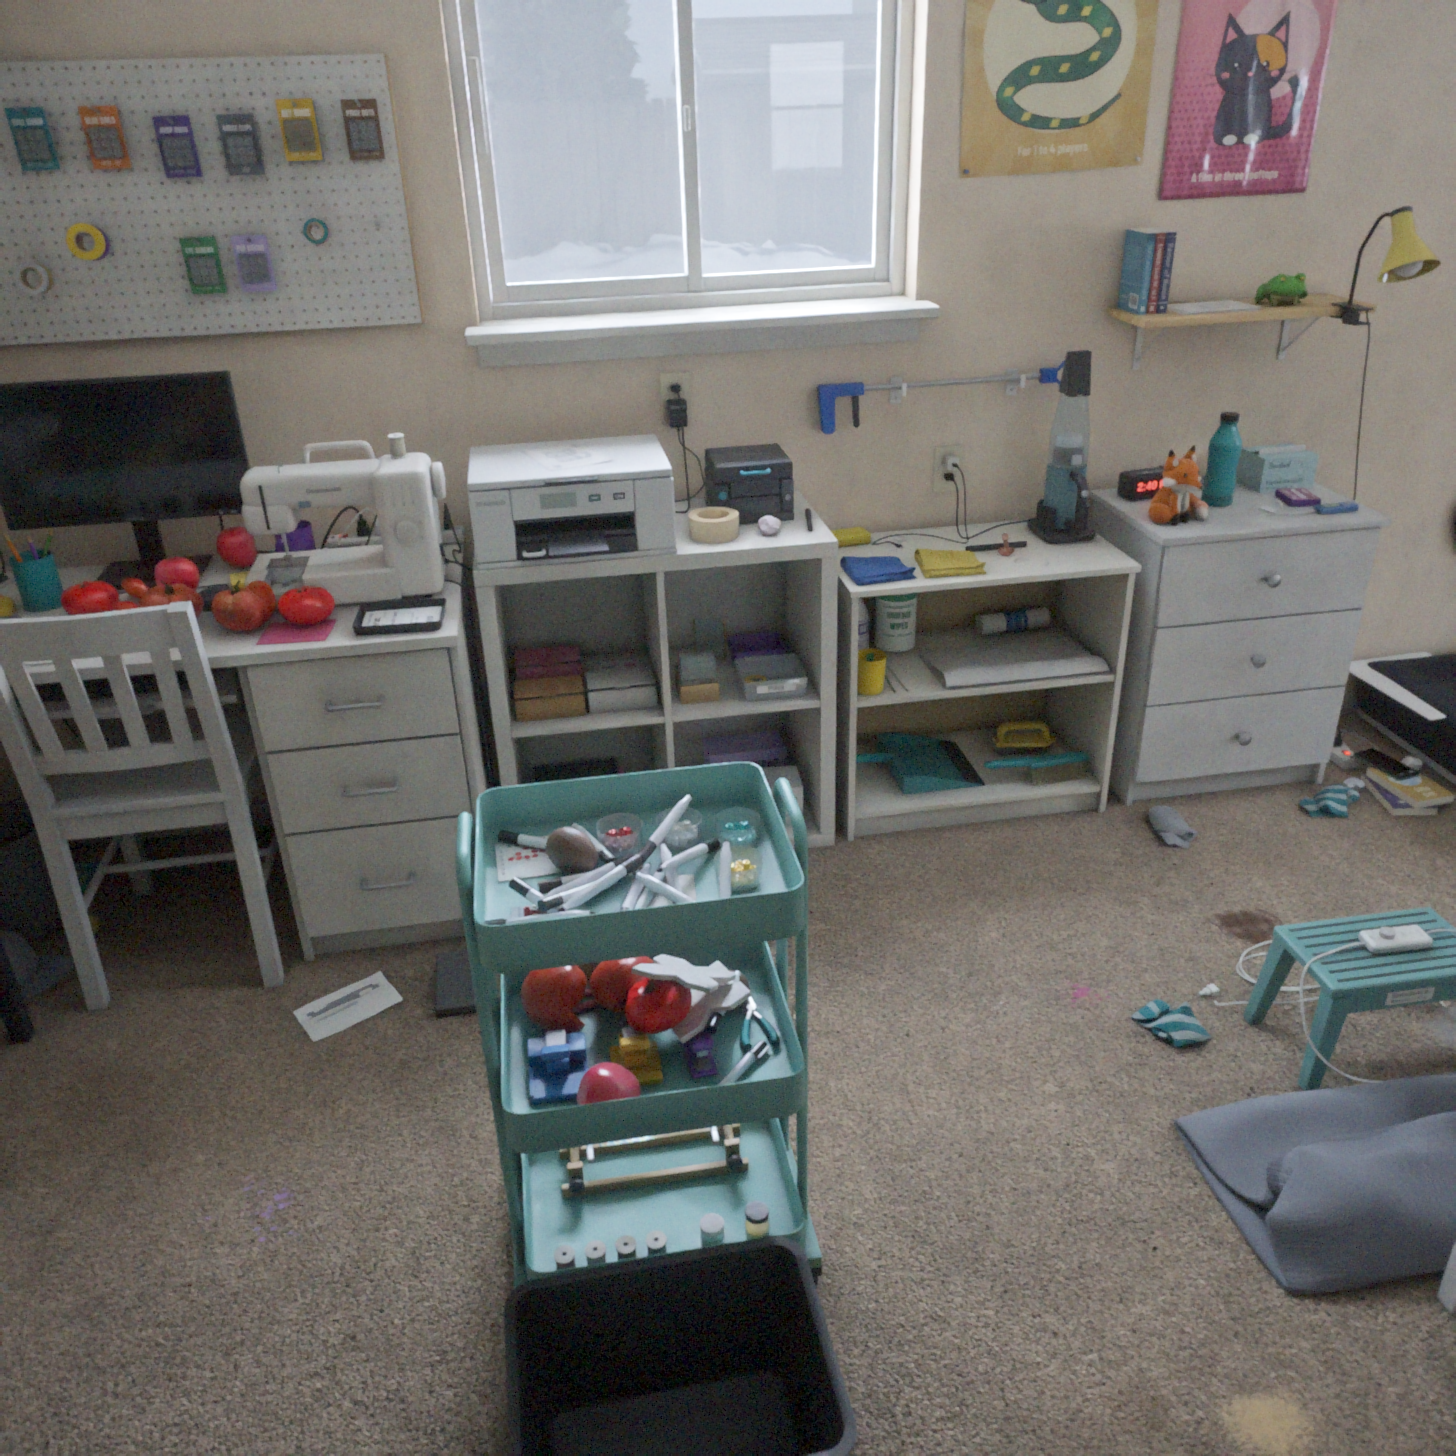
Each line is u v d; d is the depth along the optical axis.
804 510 2.881
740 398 2.920
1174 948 2.644
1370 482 3.293
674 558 2.639
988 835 3.060
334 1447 1.727
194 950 2.746
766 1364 1.795
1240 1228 1.997
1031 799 3.111
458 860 1.562
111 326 2.615
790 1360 1.745
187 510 2.657
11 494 2.586
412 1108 2.295
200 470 2.624
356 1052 2.435
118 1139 2.252
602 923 1.505
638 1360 1.747
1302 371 3.120
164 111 2.459
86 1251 2.035
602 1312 1.703
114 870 2.675
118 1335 1.895
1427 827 3.033
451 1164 2.172
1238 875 2.877
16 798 3.076
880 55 2.745
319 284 2.642
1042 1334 1.845
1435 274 3.063
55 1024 2.540
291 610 2.391
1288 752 3.145
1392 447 3.257
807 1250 1.878
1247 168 2.872
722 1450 1.700
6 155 2.450
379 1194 2.118
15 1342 1.892
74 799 2.439
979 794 3.091
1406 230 2.638
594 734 3.233
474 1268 1.979
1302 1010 2.229
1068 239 2.879
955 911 2.785
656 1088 1.755
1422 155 2.927
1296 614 2.974
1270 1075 2.304
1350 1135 2.127
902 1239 2.002
